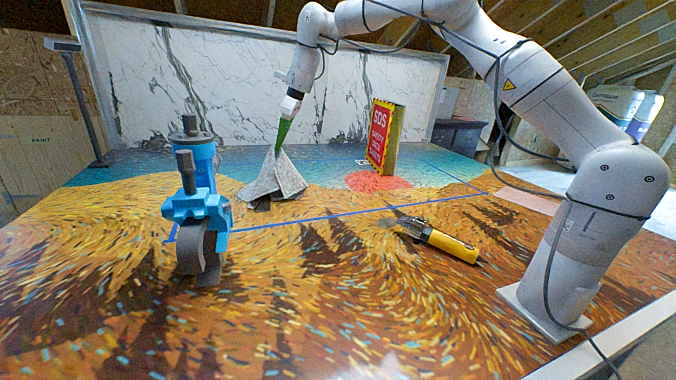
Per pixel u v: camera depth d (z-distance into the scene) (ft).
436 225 2.491
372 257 1.968
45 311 1.340
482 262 2.029
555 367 1.312
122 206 2.317
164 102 3.721
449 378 1.210
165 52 3.493
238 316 1.411
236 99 4.064
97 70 3.240
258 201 2.559
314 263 1.851
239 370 1.163
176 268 1.692
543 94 1.321
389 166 3.517
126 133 3.700
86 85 5.549
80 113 5.672
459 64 10.374
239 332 1.327
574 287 1.376
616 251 1.267
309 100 4.512
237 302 1.493
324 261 1.880
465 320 1.516
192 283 1.591
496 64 1.407
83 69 5.429
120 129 3.654
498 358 1.320
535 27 9.377
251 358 1.215
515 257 2.127
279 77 2.297
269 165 2.509
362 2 1.757
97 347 1.200
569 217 1.326
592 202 1.239
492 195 3.304
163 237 1.970
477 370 1.255
